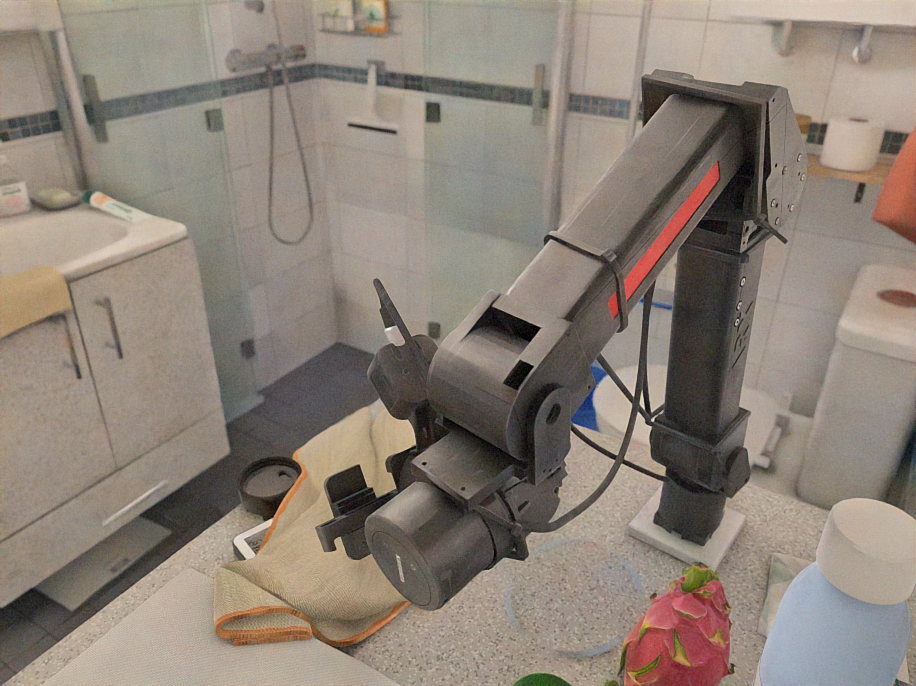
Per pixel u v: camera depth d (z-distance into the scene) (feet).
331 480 1.654
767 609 2.155
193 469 5.962
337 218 8.762
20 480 4.692
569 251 1.386
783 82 5.671
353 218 8.626
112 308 4.926
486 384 1.255
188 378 5.658
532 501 1.435
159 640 1.866
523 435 1.274
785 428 5.571
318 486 2.607
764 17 5.156
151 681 1.766
